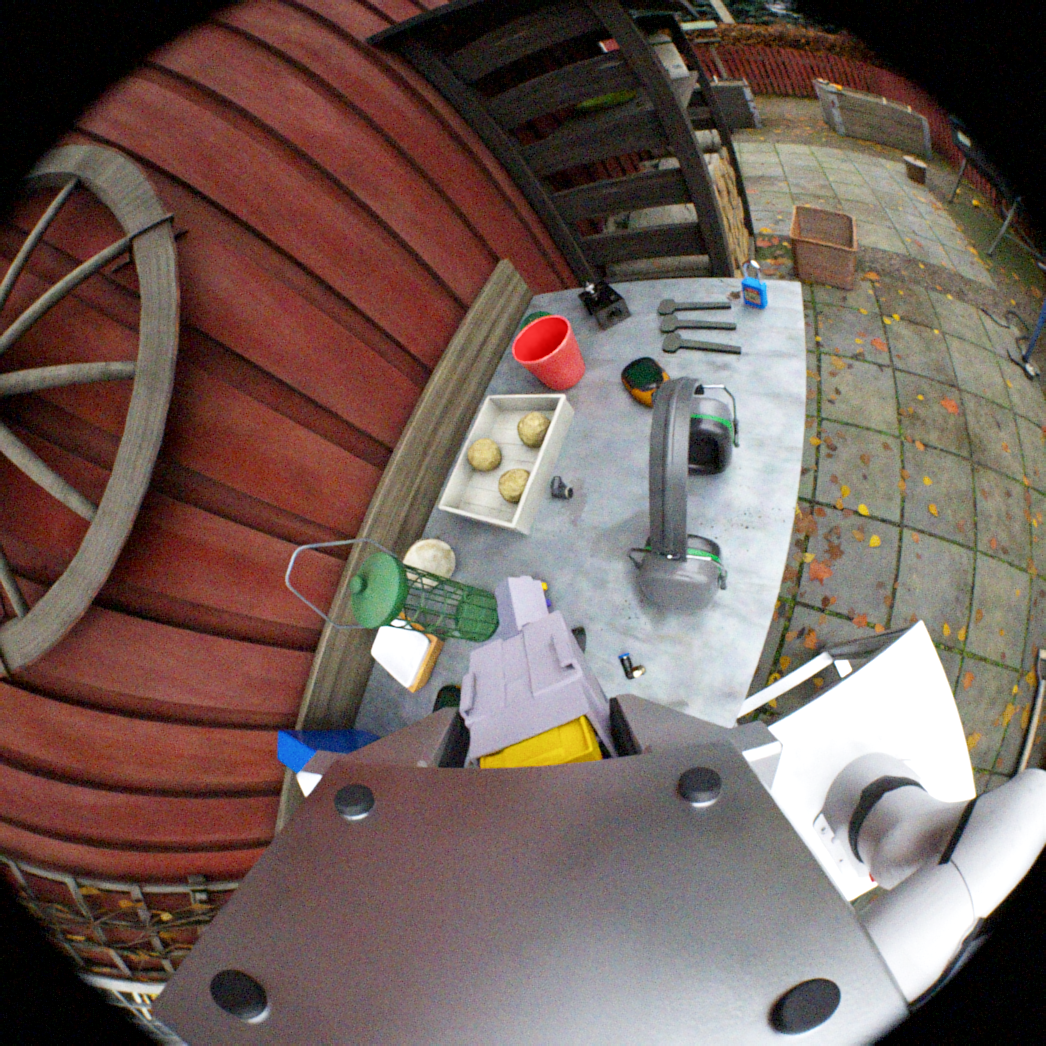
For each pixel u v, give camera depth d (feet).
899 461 2.716
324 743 1.542
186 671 1.273
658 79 0.807
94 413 0.751
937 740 0.826
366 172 1.250
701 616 1.280
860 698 1.185
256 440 1.396
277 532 1.637
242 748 1.544
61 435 0.660
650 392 1.597
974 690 1.563
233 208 0.867
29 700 0.512
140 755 1.029
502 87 1.505
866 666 1.215
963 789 0.583
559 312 2.227
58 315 0.436
